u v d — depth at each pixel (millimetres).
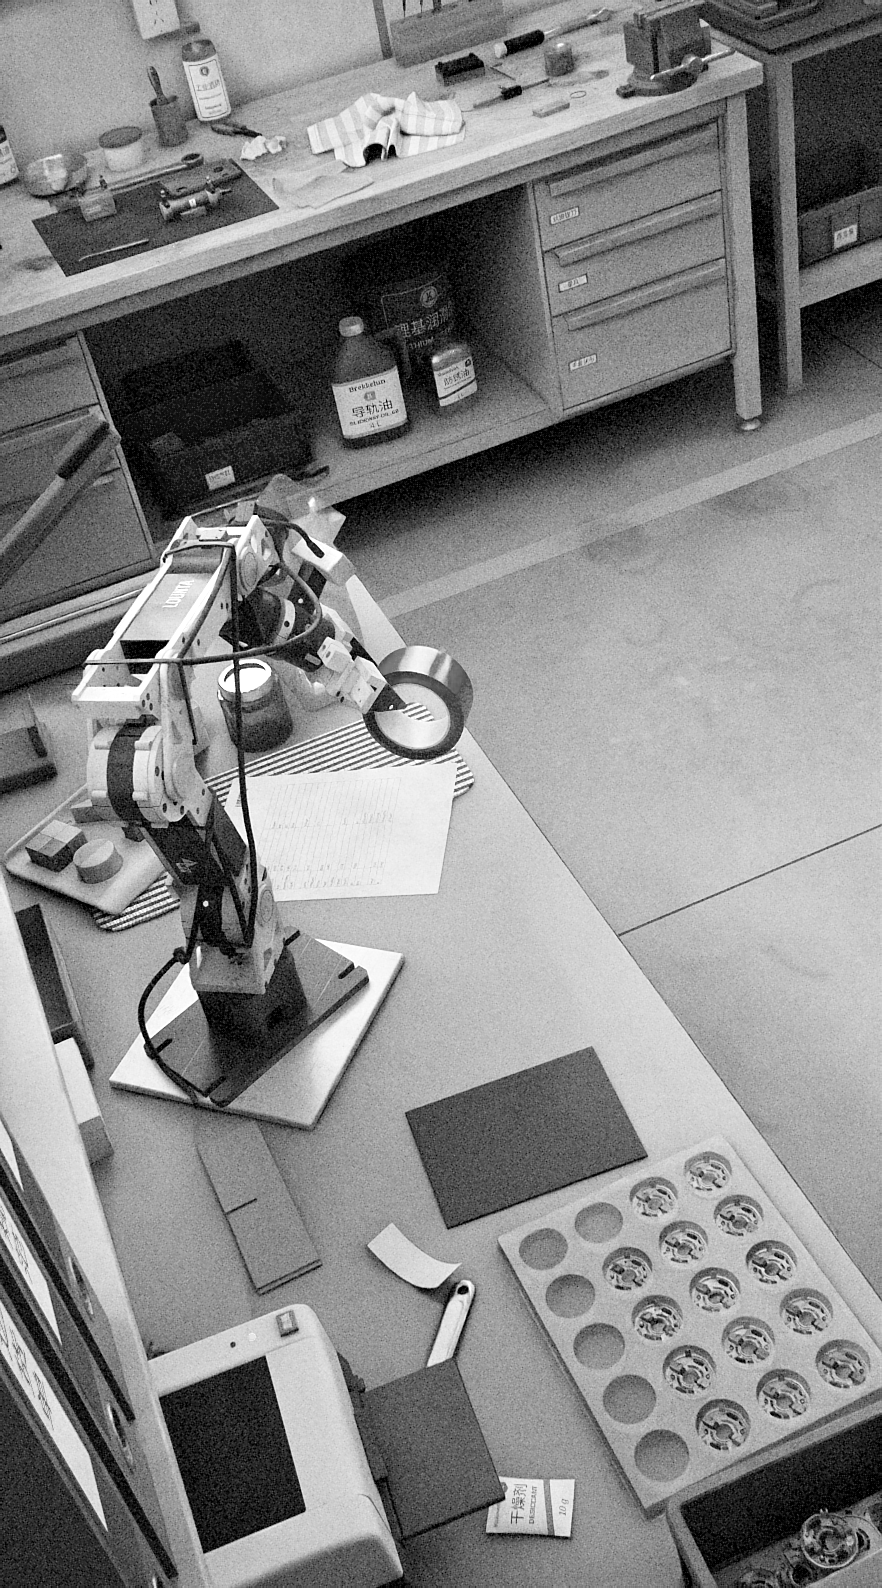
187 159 3697
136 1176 1664
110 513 3615
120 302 3364
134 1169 1671
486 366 4119
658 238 3742
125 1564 572
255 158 3666
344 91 3887
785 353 4144
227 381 4006
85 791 2104
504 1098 1654
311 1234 1577
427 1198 1585
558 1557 1317
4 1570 530
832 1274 1457
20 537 2240
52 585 3657
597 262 3718
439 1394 1349
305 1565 1178
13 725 2275
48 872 2007
